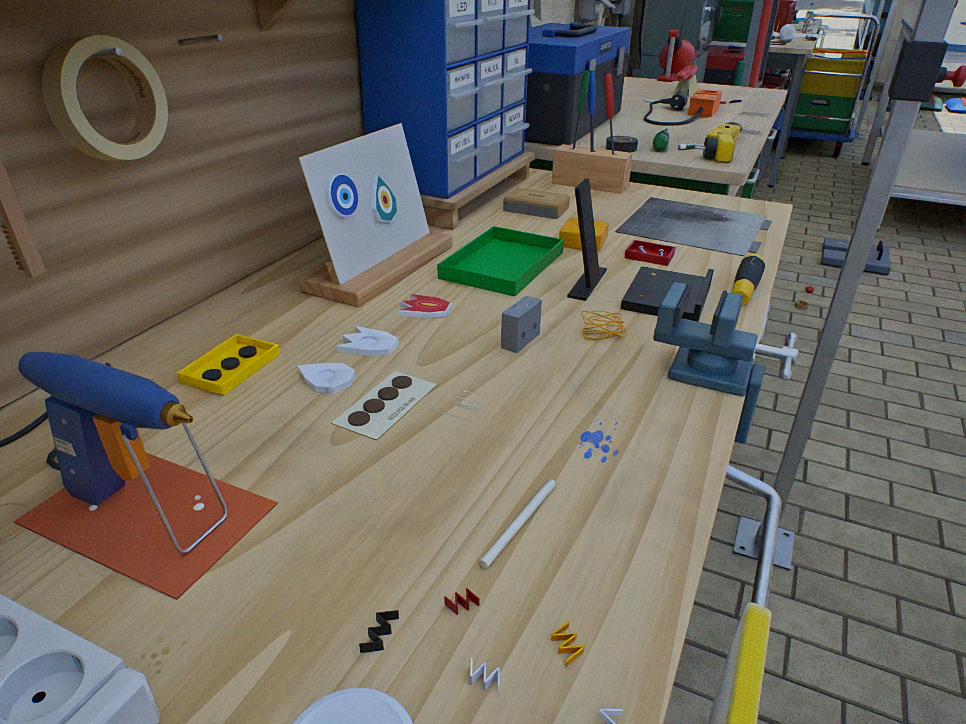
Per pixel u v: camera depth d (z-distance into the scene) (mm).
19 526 496
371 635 417
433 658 409
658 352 721
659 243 987
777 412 1983
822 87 4298
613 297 833
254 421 608
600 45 1401
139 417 426
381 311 793
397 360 700
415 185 929
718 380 655
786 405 2013
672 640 422
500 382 668
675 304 645
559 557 478
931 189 3082
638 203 1140
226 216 810
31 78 574
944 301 2626
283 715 377
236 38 761
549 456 572
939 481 1733
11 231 555
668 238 1002
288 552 478
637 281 845
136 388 427
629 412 628
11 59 557
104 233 670
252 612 435
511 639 421
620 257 941
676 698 1222
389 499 525
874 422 1946
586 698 388
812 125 4421
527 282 856
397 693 389
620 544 489
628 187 1215
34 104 581
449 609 439
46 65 571
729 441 593
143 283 725
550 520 508
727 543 1548
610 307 810
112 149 608
